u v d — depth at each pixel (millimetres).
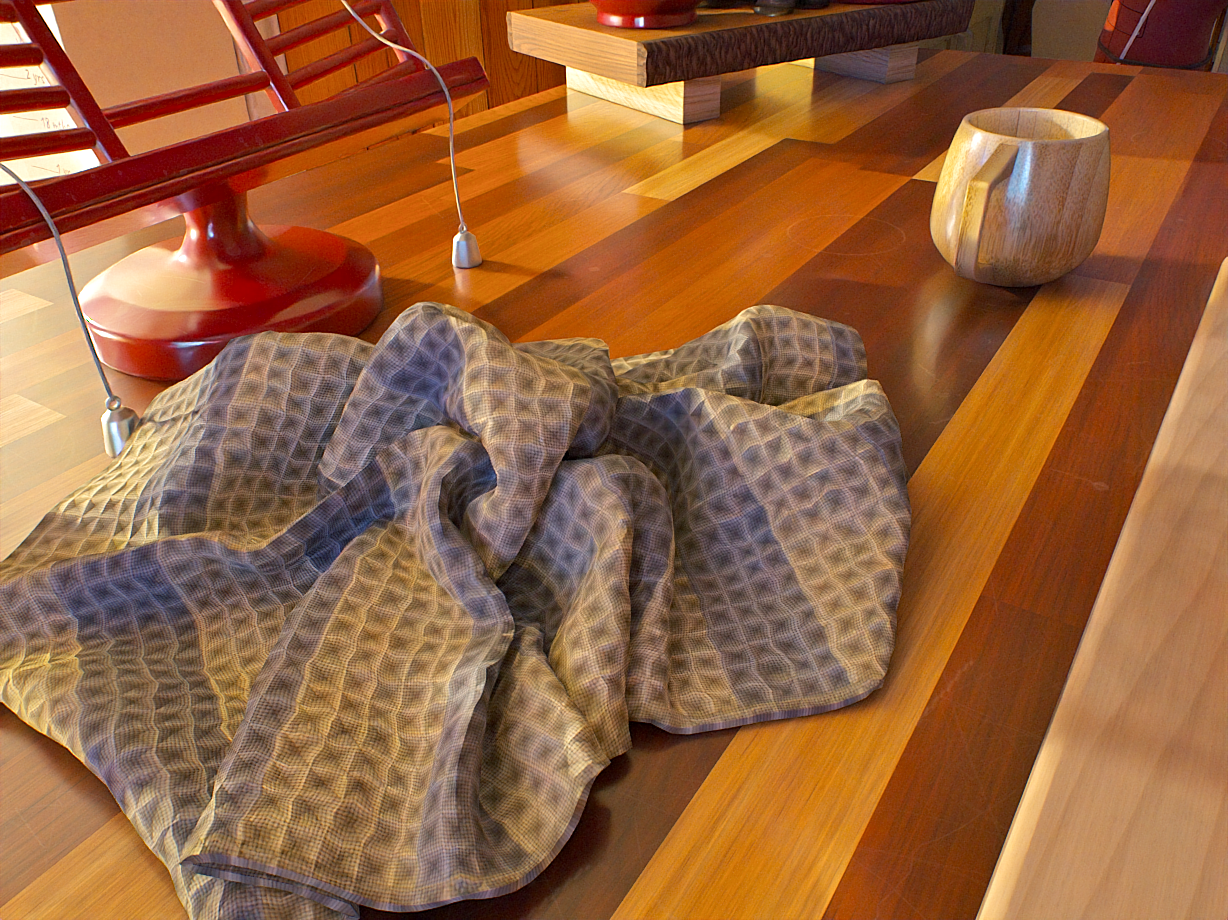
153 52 1303
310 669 267
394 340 326
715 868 239
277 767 238
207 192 431
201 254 484
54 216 364
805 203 665
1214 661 233
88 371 471
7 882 239
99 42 1240
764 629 306
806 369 393
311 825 228
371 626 286
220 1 485
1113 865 188
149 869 242
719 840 246
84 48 1226
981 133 503
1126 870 187
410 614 294
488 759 263
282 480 368
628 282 553
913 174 716
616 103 922
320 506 313
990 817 250
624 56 798
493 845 236
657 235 617
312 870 220
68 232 369
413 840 235
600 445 327
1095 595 321
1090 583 327
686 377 376
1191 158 738
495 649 273
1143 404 427
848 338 405
